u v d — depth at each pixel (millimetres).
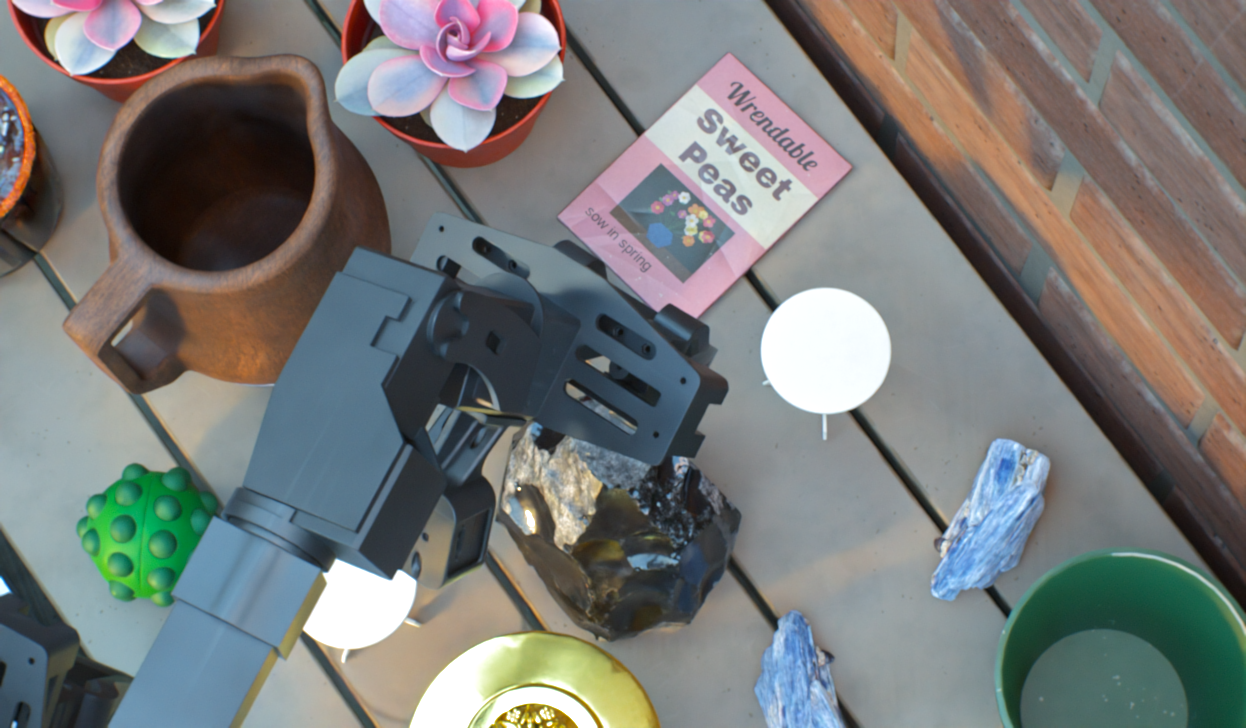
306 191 1630
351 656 1592
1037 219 1543
